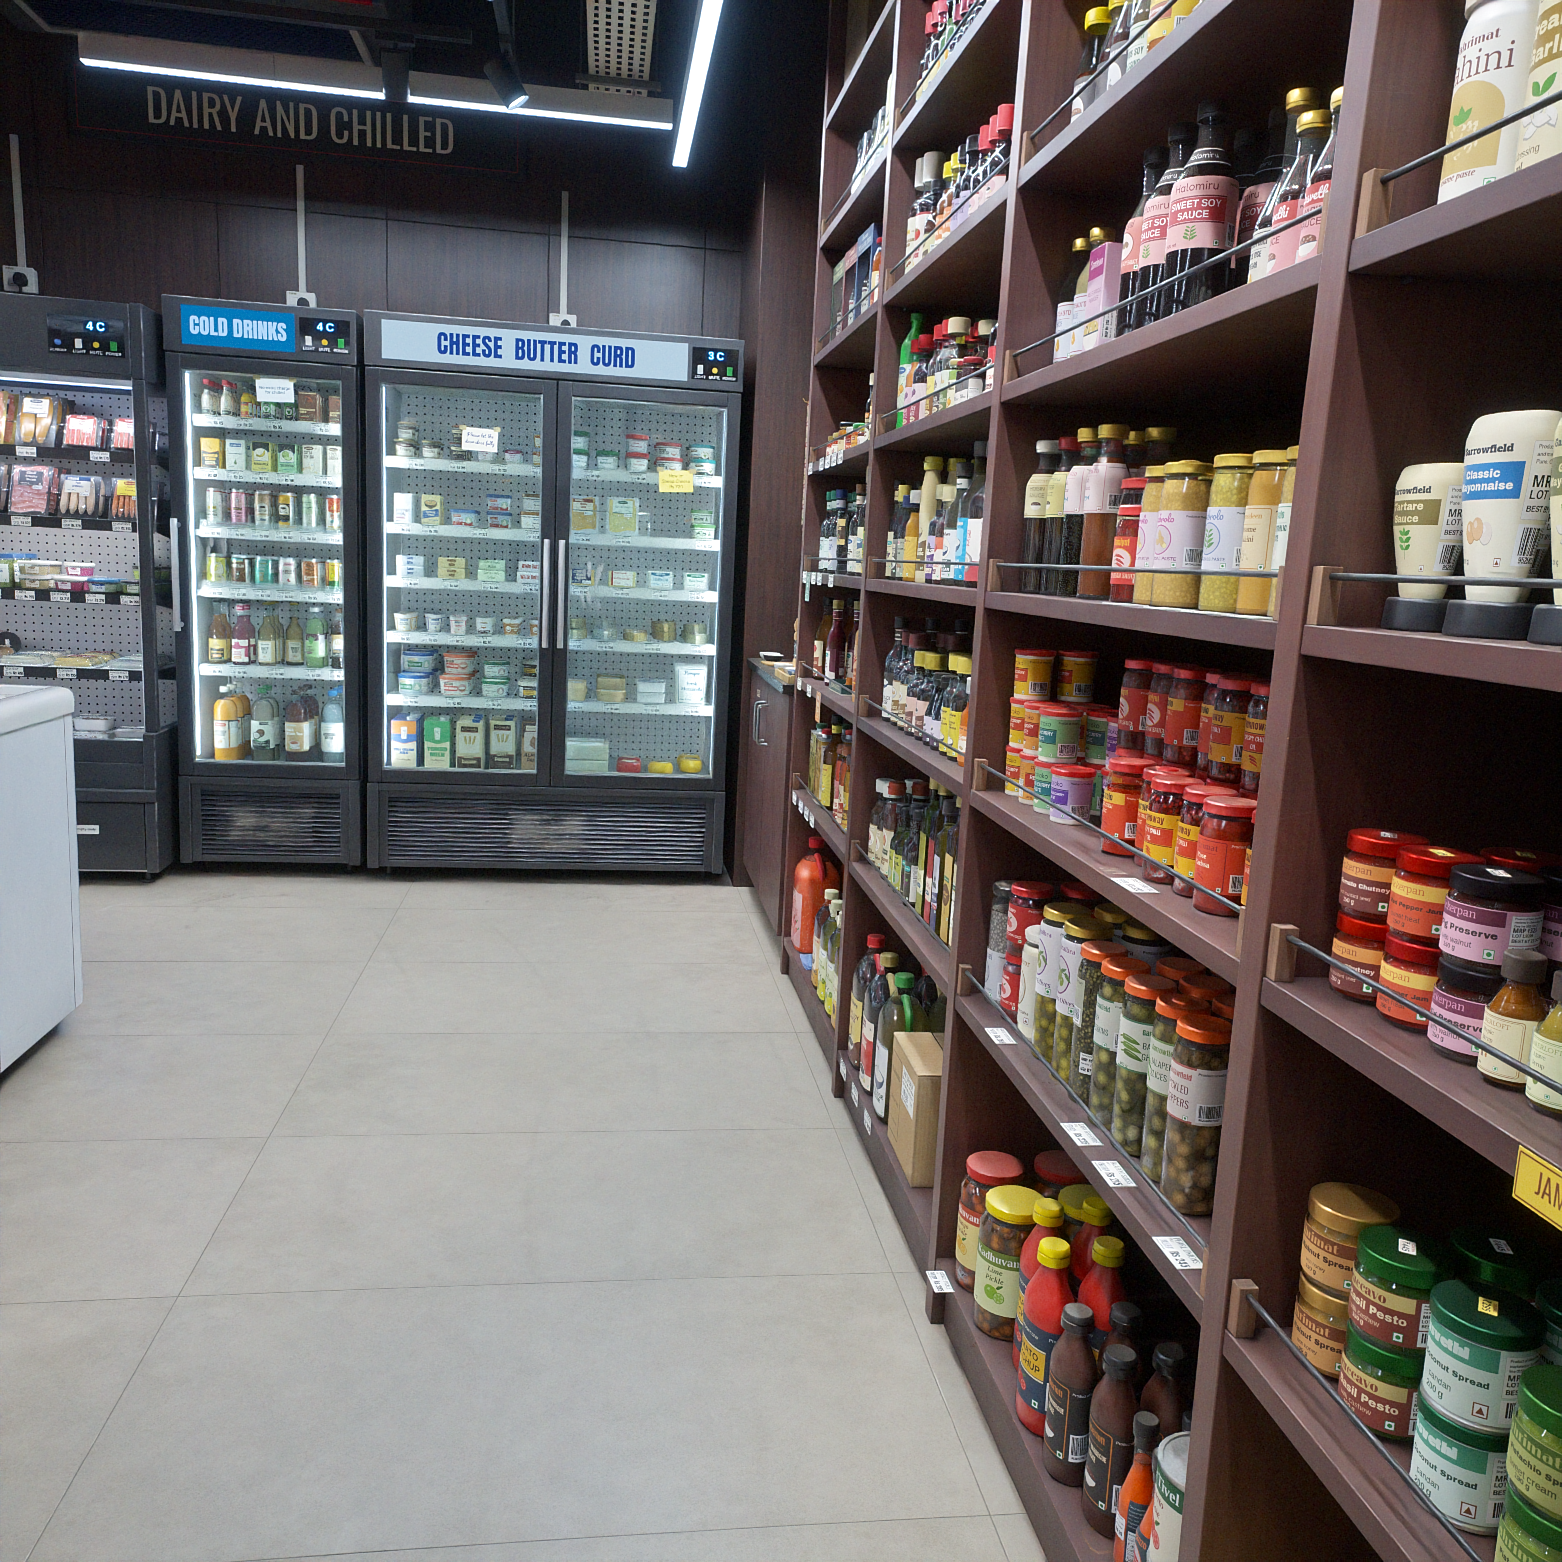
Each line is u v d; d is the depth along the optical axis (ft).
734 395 15.521
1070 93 6.244
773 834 13.760
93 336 14.305
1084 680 6.515
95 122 16.110
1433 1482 3.242
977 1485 6.039
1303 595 3.623
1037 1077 5.852
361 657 15.754
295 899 15.058
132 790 15.042
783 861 13.183
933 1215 7.257
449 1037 11.100
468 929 14.219
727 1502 5.848
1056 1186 6.866
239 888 15.407
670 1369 6.760
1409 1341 3.439
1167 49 4.645
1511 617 3.127
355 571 15.407
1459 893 3.188
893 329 9.292
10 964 9.600
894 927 8.380
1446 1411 3.199
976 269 7.989
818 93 15.124
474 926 14.341
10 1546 5.450
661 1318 7.199
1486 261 3.304
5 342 14.211
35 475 15.349
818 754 12.121
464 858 16.082
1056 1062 5.819
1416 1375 3.457
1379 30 3.383
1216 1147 4.630
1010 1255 6.387
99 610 16.667
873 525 9.510
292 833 15.883
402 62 12.837
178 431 14.894
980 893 6.875
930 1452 6.241
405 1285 7.403
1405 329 3.527
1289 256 4.078
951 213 7.573
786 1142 9.425
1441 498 3.358
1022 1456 5.751
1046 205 6.317
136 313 14.329
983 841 6.828
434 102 13.661
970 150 7.690
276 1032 11.034
